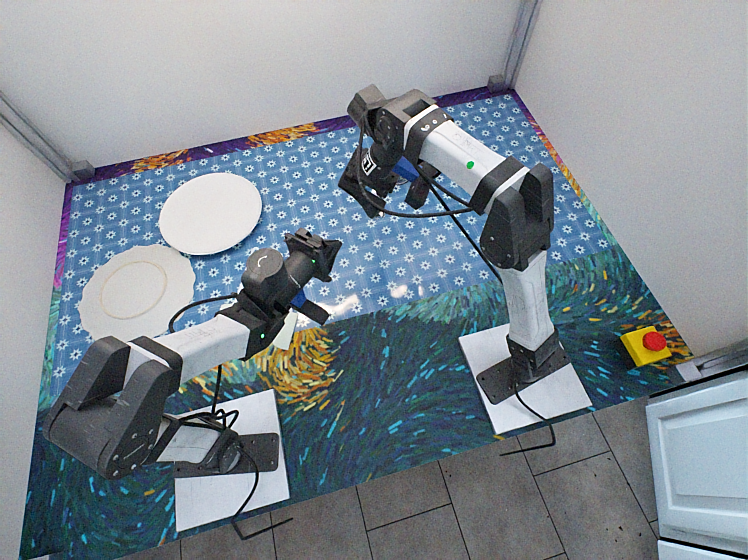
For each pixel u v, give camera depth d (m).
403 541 1.380
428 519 1.409
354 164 0.722
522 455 1.497
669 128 0.757
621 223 0.940
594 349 0.846
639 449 1.497
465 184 0.543
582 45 0.919
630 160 0.867
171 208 1.032
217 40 0.923
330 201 1.050
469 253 0.964
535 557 1.349
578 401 0.783
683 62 0.699
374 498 1.443
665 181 0.795
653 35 0.742
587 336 0.859
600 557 1.344
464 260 0.955
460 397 0.806
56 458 0.772
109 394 0.427
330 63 1.046
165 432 0.473
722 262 0.721
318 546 1.379
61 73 0.895
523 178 0.507
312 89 1.098
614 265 0.939
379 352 0.855
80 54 0.872
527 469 1.475
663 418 1.355
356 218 1.022
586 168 1.010
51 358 0.867
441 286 0.924
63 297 0.936
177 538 0.705
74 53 0.868
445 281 0.930
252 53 0.970
